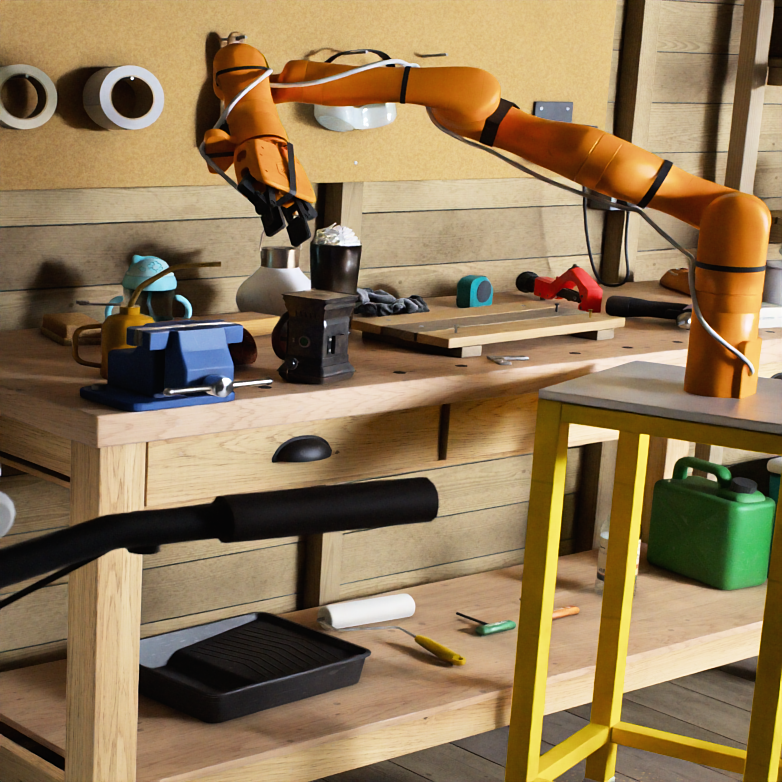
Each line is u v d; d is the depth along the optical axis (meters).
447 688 3.054
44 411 2.439
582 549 4.023
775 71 3.894
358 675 3.048
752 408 2.554
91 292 3.094
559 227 3.766
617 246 3.836
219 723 2.859
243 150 2.503
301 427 2.641
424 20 3.322
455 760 3.305
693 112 3.941
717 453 4.114
